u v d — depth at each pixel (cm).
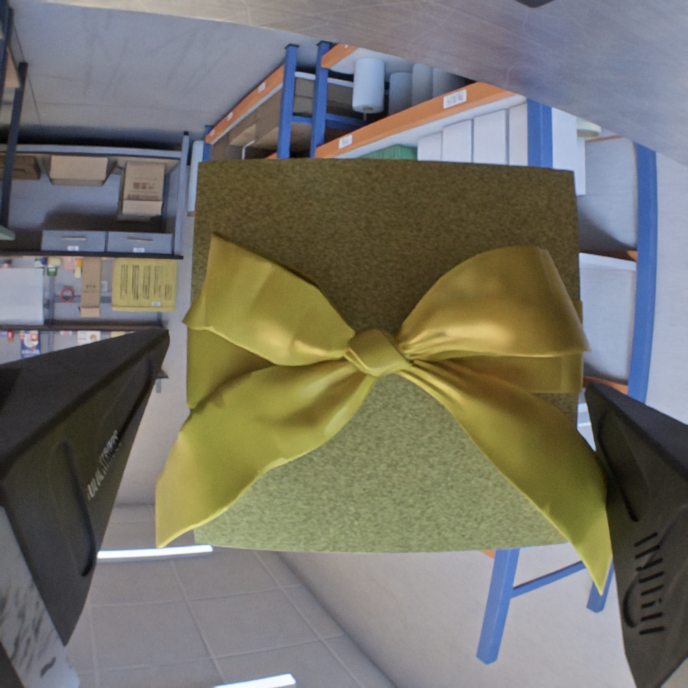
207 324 8.4
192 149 379.7
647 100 31.2
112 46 197.4
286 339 8.2
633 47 24.0
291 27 26.7
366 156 188.3
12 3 152.4
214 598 303.5
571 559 149.0
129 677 216.8
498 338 7.3
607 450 9.5
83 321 400.2
